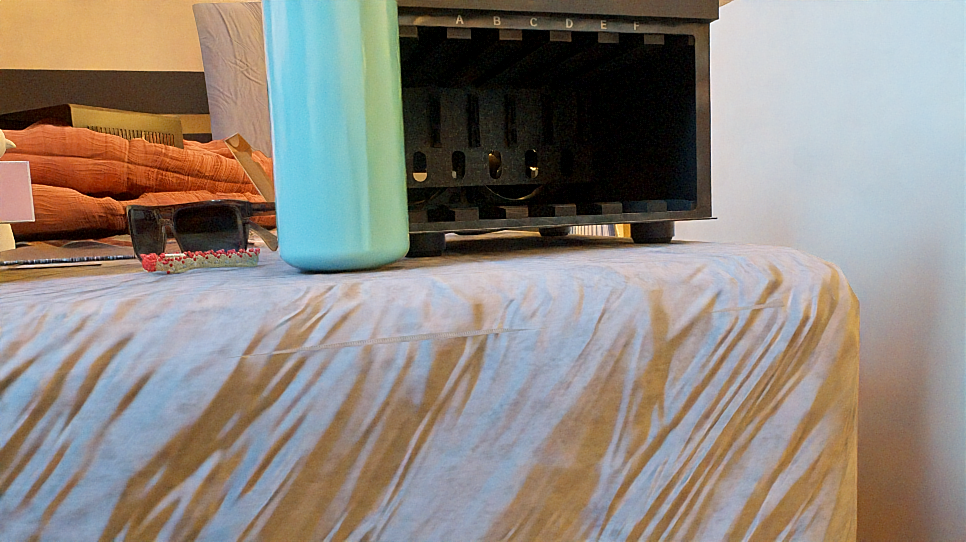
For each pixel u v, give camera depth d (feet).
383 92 1.153
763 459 1.102
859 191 2.919
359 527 0.927
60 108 4.108
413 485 0.944
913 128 2.650
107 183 3.743
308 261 1.148
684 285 1.076
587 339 0.998
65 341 0.836
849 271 2.999
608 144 2.080
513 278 1.051
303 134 1.119
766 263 1.166
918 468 2.727
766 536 1.115
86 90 6.335
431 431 0.944
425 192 2.185
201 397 0.857
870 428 2.945
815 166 3.151
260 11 6.524
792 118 3.272
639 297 1.045
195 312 0.905
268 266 1.412
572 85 2.005
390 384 0.923
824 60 3.058
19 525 0.810
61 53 6.550
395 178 1.183
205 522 0.868
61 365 0.824
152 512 0.850
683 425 1.051
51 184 3.592
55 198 3.377
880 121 2.793
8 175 1.250
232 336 0.884
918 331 2.687
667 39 1.604
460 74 1.772
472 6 1.389
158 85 6.498
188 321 0.887
